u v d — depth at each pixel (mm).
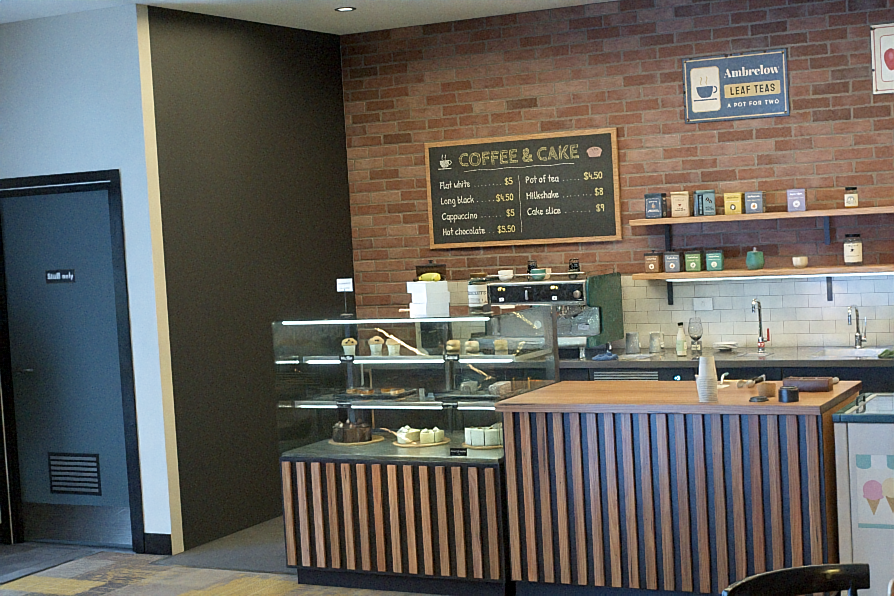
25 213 8501
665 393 6639
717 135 8705
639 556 6438
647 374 8297
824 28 8374
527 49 9214
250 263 8850
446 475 6834
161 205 8116
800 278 8525
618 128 8980
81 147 8205
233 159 8723
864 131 8312
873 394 6570
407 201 9686
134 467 8182
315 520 7165
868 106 8291
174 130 8234
